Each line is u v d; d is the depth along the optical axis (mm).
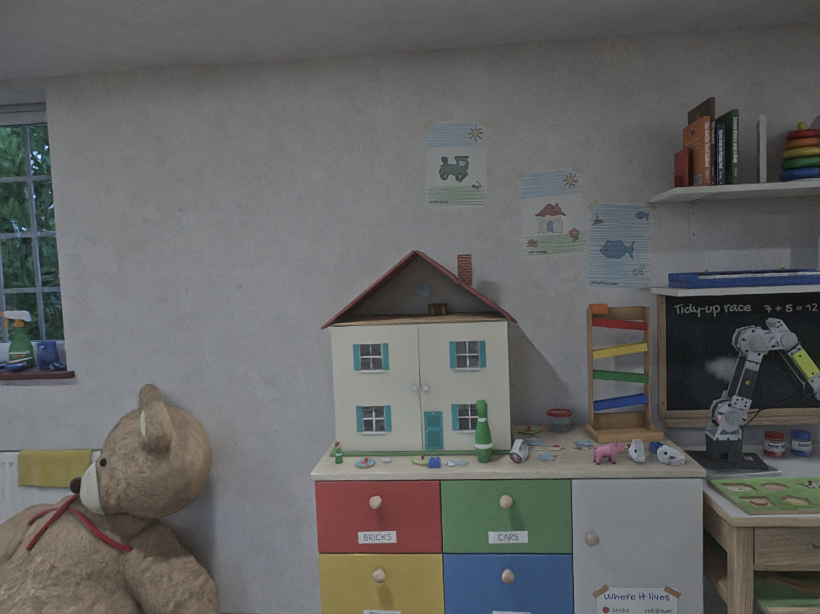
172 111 2022
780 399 1913
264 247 2029
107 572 1777
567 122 1916
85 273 2090
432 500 1561
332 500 1584
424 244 1983
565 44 1899
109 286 2086
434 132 1952
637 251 1925
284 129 1994
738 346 1681
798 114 1856
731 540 1443
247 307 2050
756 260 1898
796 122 1858
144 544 1843
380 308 1949
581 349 1965
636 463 1559
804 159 1697
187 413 1951
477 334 1658
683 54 1872
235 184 2022
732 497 1479
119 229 2068
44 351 2172
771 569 1426
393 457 1688
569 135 1918
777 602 1442
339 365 1697
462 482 1551
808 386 1690
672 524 1513
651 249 1923
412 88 1949
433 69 1939
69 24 1644
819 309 1883
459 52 1929
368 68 1957
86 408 2126
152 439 1669
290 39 1809
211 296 2058
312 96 1979
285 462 2078
